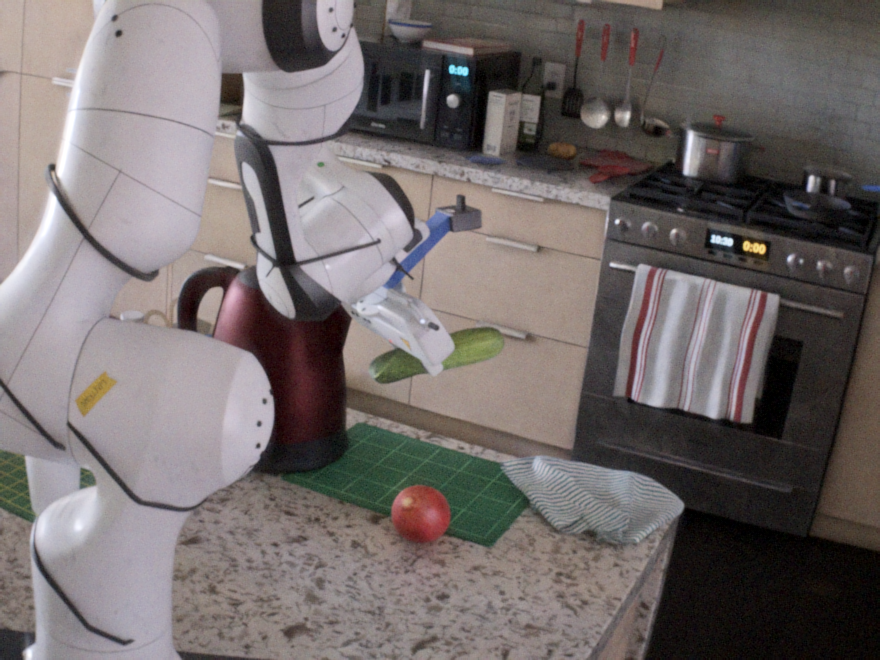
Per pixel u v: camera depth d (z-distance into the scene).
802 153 3.619
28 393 0.770
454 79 3.611
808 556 3.175
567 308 3.436
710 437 3.249
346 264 1.214
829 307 2.998
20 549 1.265
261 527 1.391
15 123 4.268
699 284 3.104
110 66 0.796
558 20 3.892
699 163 3.437
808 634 2.772
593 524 1.447
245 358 0.798
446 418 3.774
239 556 1.320
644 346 3.205
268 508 1.438
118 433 0.764
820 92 3.551
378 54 3.708
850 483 3.147
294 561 1.324
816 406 3.091
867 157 3.522
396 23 3.789
